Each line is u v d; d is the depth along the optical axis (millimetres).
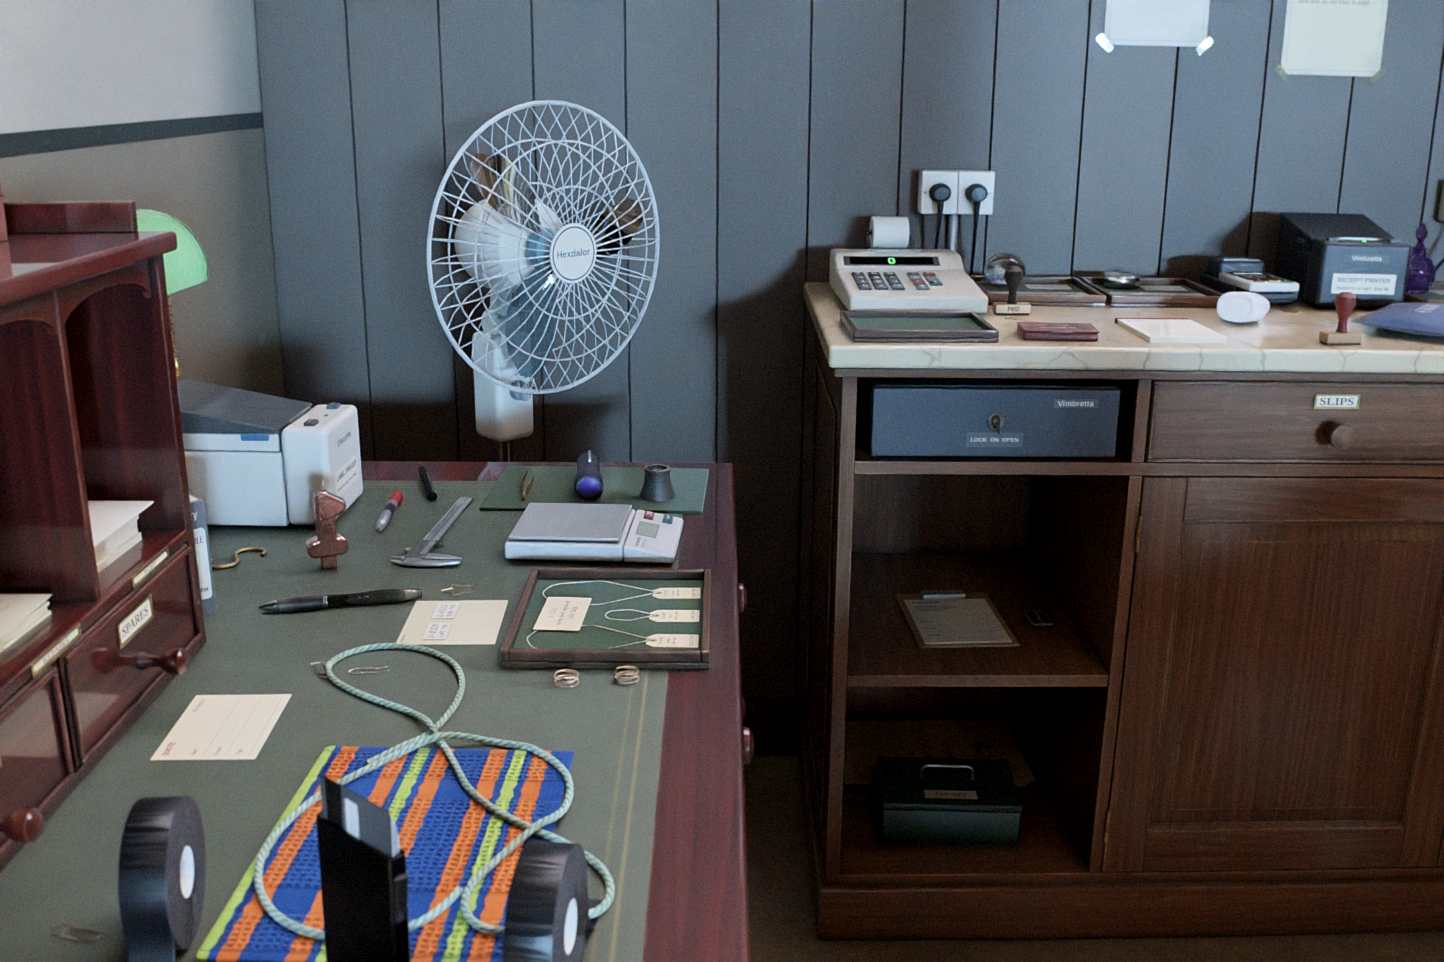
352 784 909
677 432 2345
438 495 1550
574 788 912
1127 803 1926
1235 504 1795
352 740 975
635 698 1047
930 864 1983
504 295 1999
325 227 2238
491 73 2168
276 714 1012
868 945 1967
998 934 1975
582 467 1559
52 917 759
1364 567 1827
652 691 1059
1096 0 2140
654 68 2168
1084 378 1729
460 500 1521
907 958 1938
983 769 2118
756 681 2484
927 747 2310
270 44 2152
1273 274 2270
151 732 981
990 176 2181
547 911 657
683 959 734
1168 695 1885
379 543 1389
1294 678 1875
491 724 1002
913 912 1962
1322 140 2205
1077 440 1770
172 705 1025
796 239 2249
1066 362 1712
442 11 2139
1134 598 1833
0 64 1371
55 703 872
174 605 1071
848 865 1980
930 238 2250
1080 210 2238
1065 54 2164
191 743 965
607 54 2161
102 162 1611
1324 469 1781
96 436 1073
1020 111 2190
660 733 991
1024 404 1755
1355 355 1711
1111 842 1944
